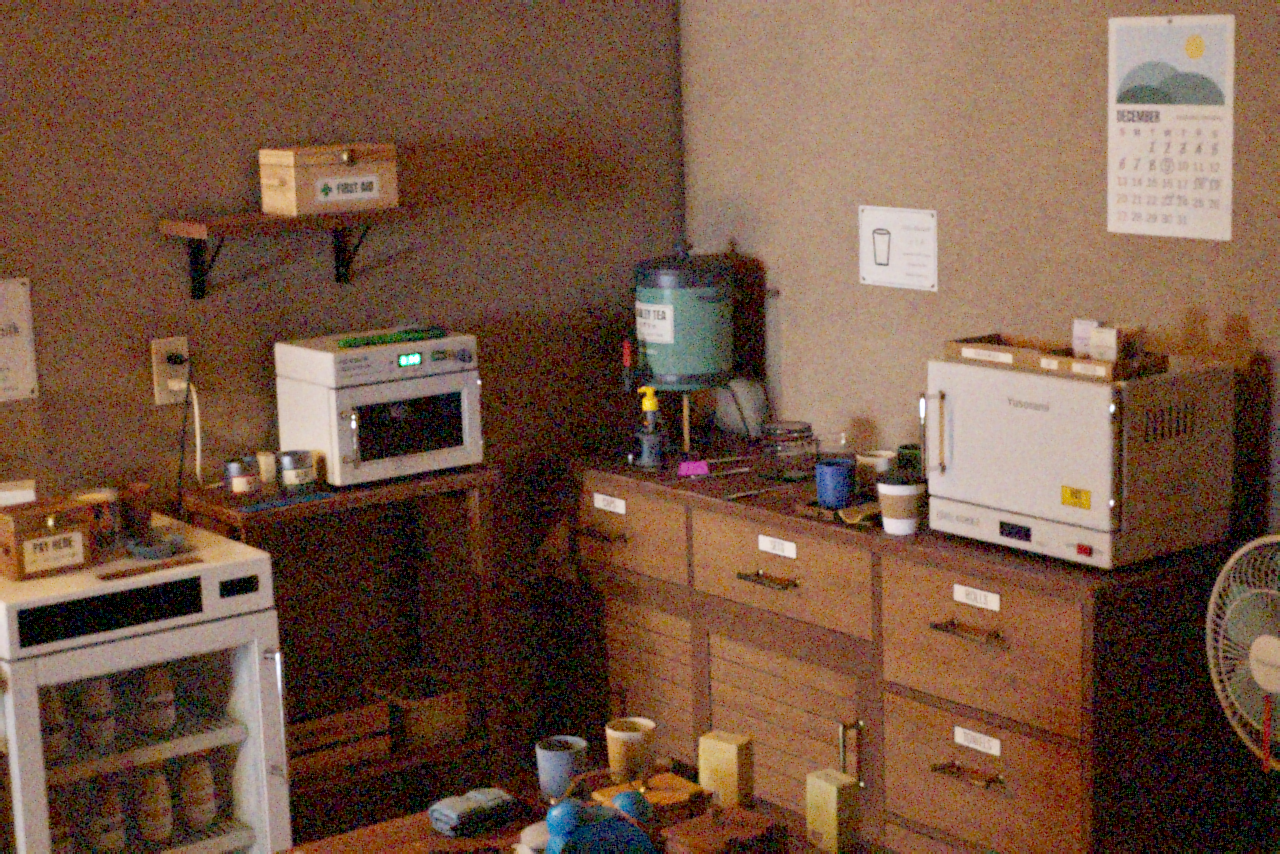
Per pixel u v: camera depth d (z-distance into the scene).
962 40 4.056
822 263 4.442
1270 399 3.618
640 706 4.439
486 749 4.298
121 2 3.951
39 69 3.876
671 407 4.813
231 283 4.148
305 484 4.018
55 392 3.967
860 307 4.370
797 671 3.999
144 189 4.021
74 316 3.971
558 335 4.610
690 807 2.684
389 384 4.073
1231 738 3.643
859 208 4.332
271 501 3.996
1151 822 3.545
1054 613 3.461
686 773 2.880
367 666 4.431
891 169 4.249
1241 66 3.576
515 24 4.452
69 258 3.952
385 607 4.439
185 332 4.104
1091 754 3.439
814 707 3.974
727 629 4.138
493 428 4.541
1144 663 3.486
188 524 4.101
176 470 4.128
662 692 4.373
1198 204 3.679
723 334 4.502
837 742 3.936
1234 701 3.337
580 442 4.678
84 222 3.960
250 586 3.671
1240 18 3.565
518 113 4.482
